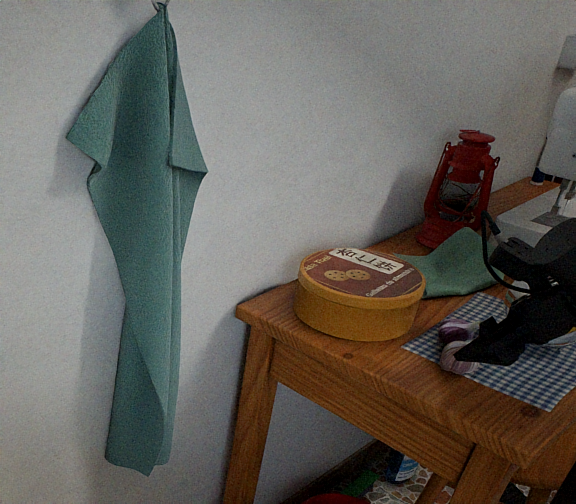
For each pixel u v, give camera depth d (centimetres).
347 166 102.4
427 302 97.7
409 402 79.9
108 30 65.6
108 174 74.1
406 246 115.0
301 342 91.4
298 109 88.8
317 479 159.9
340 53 88.2
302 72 85.6
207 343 103.4
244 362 112.9
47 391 86.9
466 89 112.9
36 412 87.7
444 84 107.7
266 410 109.4
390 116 102.8
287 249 103.8
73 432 94.5
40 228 73.0
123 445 97.5
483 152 103.4
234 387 115.1
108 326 87.7
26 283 75.8
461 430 75.1
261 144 87.8
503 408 75.7
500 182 140.8
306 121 91.0
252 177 90.1
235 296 101.7
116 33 66.3
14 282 74.7
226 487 123.8
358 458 168.6
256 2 75.0
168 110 68.8
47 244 74.8
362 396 89.4
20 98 63.7
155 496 117.5
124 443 97.3
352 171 104.0
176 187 75.3
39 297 78.0
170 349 88.9
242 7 74.2
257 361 103.4
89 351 88.0
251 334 102.2
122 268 80.7
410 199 119.9
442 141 116.6
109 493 108.0
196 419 112.8
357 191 107.7
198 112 78.3
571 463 108.1
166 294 79.8
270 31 78.6
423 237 115.1
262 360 102.4
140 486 112.7
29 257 74.1
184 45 72.1
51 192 71.5
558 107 93.6
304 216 102.1
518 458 70.2
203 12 71.3
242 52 77.6
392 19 91.2
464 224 110.8
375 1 87.2
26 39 61.0
